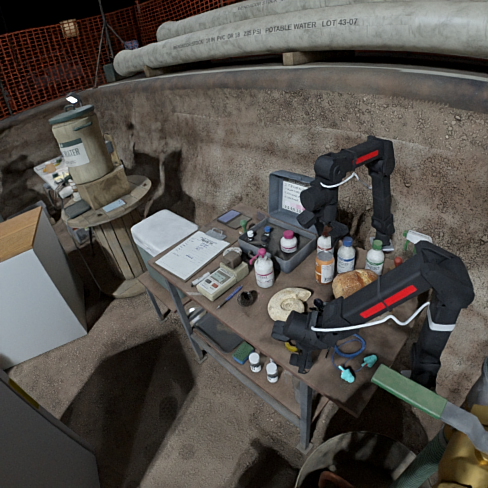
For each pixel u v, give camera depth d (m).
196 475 1.213
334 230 0.880
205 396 1.547
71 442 1.136
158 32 3.378
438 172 1.321
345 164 0.804
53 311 1.788
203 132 2.482
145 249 1.565
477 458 0.282
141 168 3.368
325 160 0.796
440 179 1.323
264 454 1.265
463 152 1.199
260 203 2.251
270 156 2.126
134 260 2.304
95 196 1.935
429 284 0.480
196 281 1.142
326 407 1.411
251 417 1.424
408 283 0.492
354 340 0.857
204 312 1.960
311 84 1.602
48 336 1.847
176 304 1.447
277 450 1.273
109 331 1.999
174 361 1.753
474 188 1.207
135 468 1.251
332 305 0.633
